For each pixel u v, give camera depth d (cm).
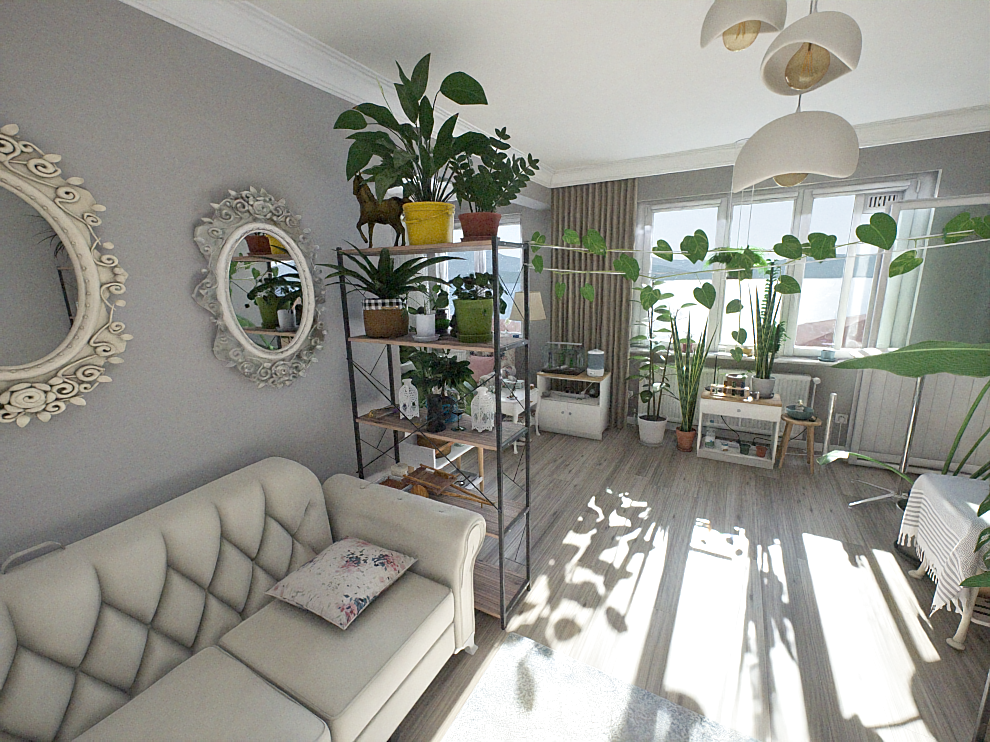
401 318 217.3
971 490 210.0
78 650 126.0
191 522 152.1
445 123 185.2
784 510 304.1
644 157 385.6
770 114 289.0
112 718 125.5
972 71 234.7
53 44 127.8
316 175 206.8
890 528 281.4
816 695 172.5
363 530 201.0
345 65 204.9
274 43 179.7
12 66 121.4
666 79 232.8
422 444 274.3
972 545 179.3
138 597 138.0
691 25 182.8
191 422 168.1
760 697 171.9
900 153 338.6
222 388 177.2
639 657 190.2
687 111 279.6
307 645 147.0
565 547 267.2
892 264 140.2
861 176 352.0
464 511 188.9
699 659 188.8
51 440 134.3
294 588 161.7
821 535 275.0
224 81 168.3
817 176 365.2
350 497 209.5
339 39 187.8
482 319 191.5
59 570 125.8
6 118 121.1
